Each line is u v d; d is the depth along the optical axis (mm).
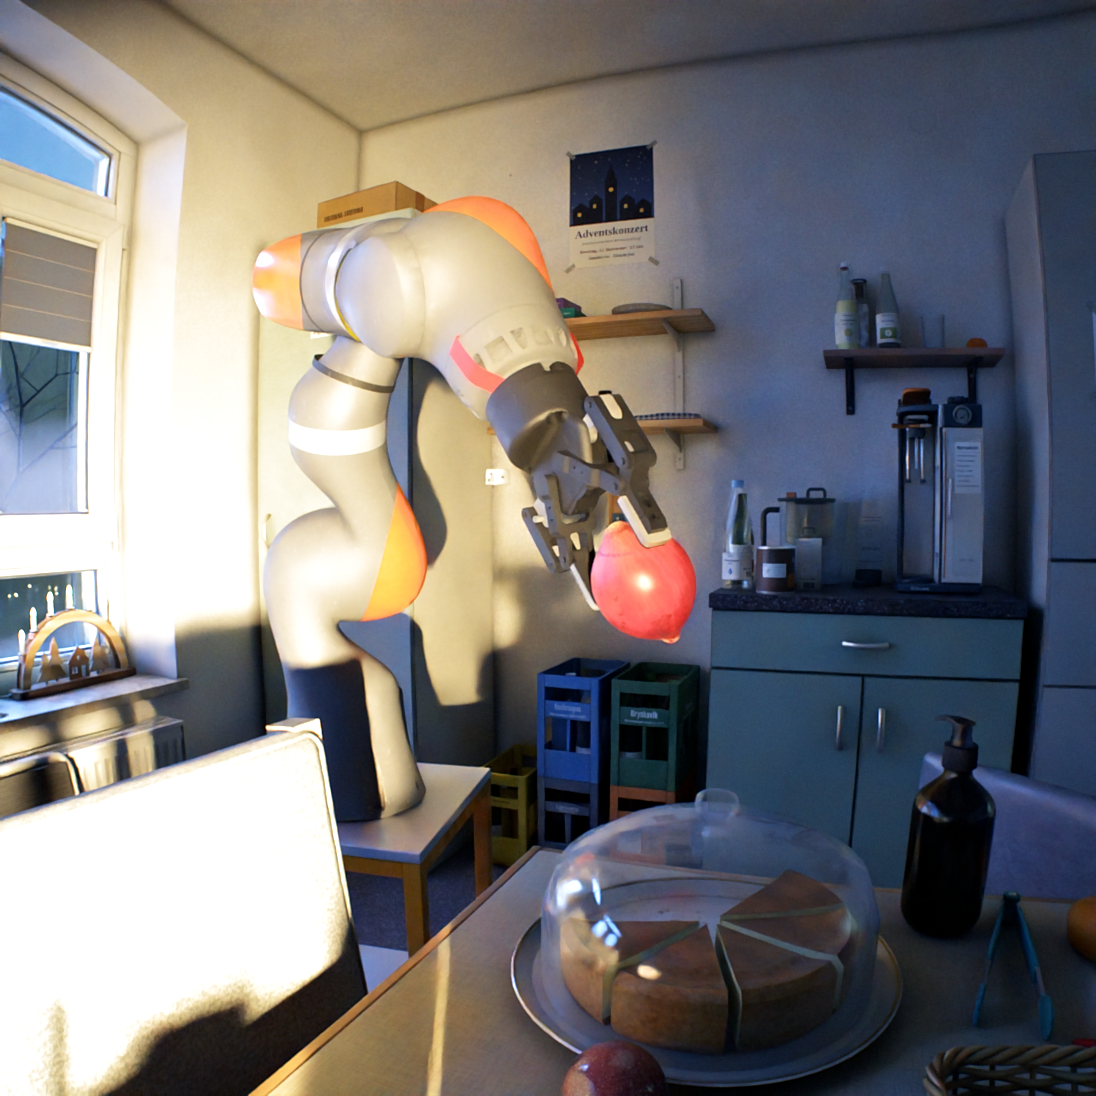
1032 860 964
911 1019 489
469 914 687
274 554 1102
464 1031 507
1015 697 1717
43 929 410
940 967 551
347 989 653
